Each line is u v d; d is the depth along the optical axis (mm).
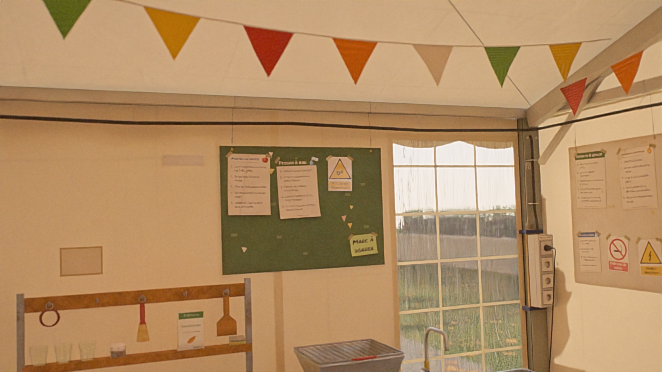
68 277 2707
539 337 3549
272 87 2958
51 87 2685
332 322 3152
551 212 3548
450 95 3332
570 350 3424
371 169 3253
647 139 2910
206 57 2614
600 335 3229
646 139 2916
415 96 3285
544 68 3195
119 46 2454
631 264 3006
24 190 2661
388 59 2859
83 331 2718
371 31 2609
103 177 2783
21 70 2524
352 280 3203
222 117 2993
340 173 3185
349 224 3190
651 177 2891
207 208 2949
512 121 3622
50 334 2669
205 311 2922
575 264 3353
